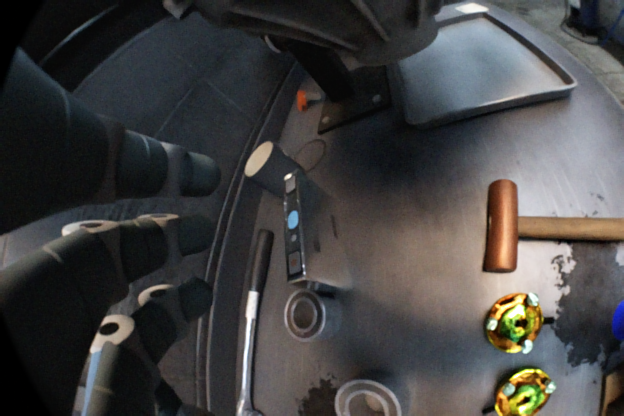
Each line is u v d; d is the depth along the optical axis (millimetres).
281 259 346
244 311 337
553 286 142
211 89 391
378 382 157
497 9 374
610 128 140
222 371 259
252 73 517
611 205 124
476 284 189
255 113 514
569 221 139
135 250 55
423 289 216
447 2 143
